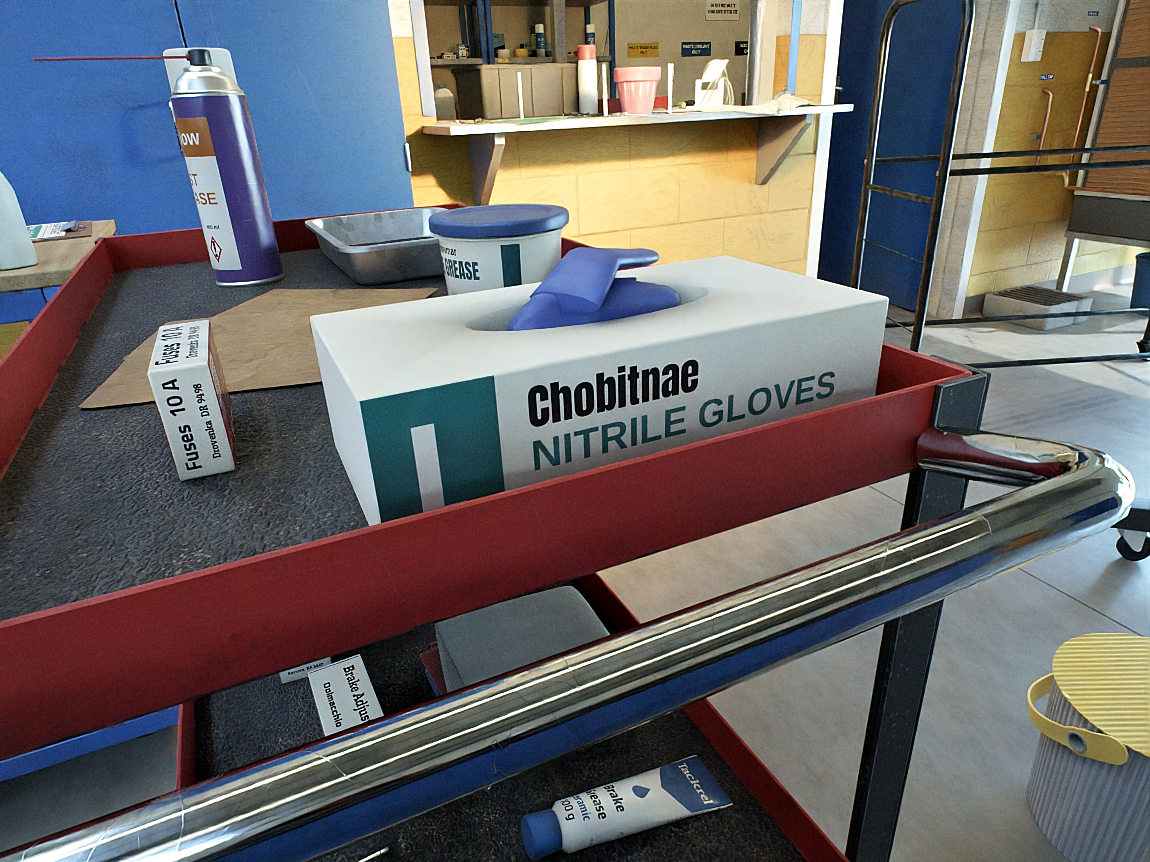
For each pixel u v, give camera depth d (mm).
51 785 1235
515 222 571
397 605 240
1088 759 976
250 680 227
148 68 1462
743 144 2628
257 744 658
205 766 638
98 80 1436
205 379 330
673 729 654
